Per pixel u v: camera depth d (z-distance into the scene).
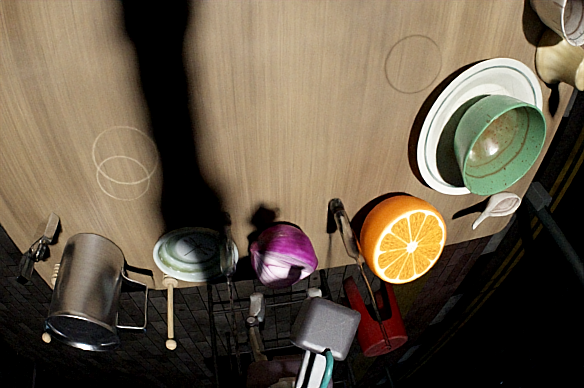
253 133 0.286
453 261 2.171
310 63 0.249
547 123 0.345
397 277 0.355
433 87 0.284
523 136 0.300
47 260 0.338
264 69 0.245
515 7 0.225
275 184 0.333
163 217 0.332
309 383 0.150
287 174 0.327
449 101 0.280
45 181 0.262
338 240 0.420
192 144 0.280
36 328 1.832
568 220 2.295
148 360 2.434
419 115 0.305
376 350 1.787
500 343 5.602
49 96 0.207
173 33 0.206
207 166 0.300
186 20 0.202
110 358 2.329
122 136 0.256
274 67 0.245
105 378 2.721
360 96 0.279
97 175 0.276
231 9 0.204
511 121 0.304
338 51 0.245
